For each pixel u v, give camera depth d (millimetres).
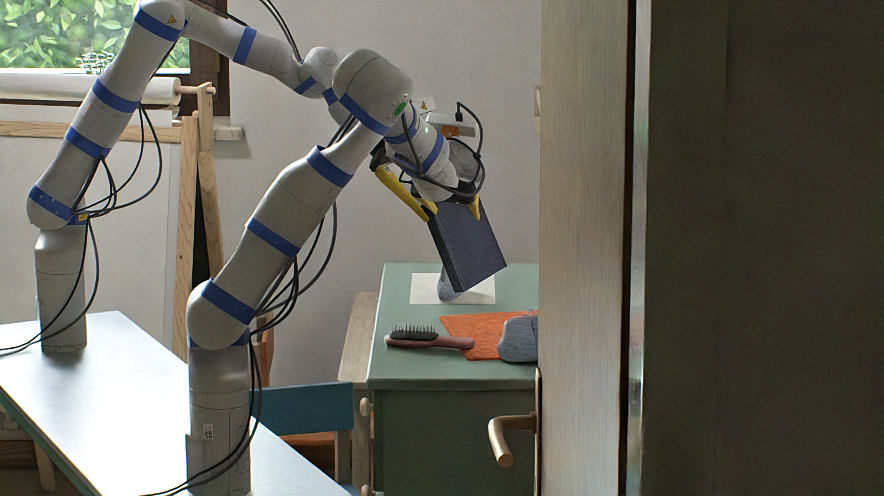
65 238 3832
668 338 1380
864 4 1329
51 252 3799
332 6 5037
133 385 3641
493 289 4012
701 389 1388
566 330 2057
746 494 1413
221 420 3052
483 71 5072
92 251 4564
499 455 2325
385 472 3500
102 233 4558
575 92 1934
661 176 1353
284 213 2974
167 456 3274
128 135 4538
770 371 1391
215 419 3051
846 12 1331
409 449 3489
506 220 5165
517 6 5032
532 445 3485
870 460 1406
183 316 4515
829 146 1353
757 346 1387
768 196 1361
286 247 2987
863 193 1360
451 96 5089
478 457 3491
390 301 3927
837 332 1384
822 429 1401
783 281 1375
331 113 3741
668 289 1372
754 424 1400
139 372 3718
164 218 4526
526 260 5190
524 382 3442
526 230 5170
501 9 5034
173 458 3265
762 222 1366
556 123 2166
